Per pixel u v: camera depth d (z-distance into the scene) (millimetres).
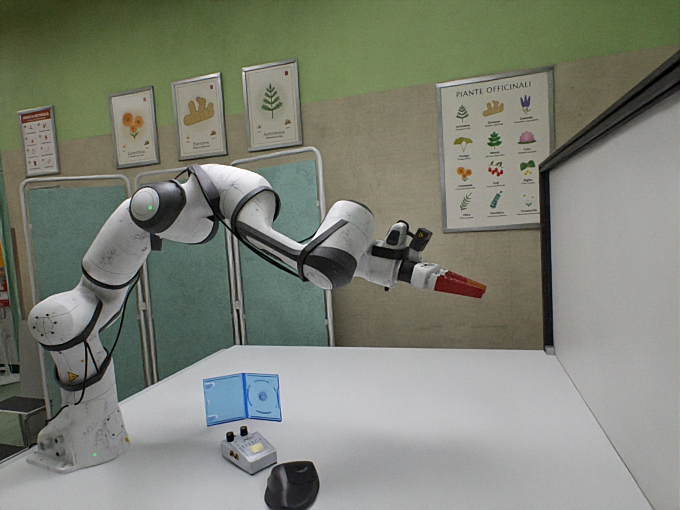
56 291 2337
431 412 1126
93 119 2655
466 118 2019
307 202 1937
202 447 1017
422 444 965
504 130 1976
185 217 903
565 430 987
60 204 2308
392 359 1594
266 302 2122
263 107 2311
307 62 2224
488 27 1962
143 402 1326
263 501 796
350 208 806
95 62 2610
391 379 1387
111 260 940
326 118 2221
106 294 1008
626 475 804
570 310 1258
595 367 1019
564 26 1874
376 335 2254
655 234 660
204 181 875
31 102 2785
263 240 814
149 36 2483
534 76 1919
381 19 2096
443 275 813
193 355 2335
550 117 1911
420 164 2105
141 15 2485
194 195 896
